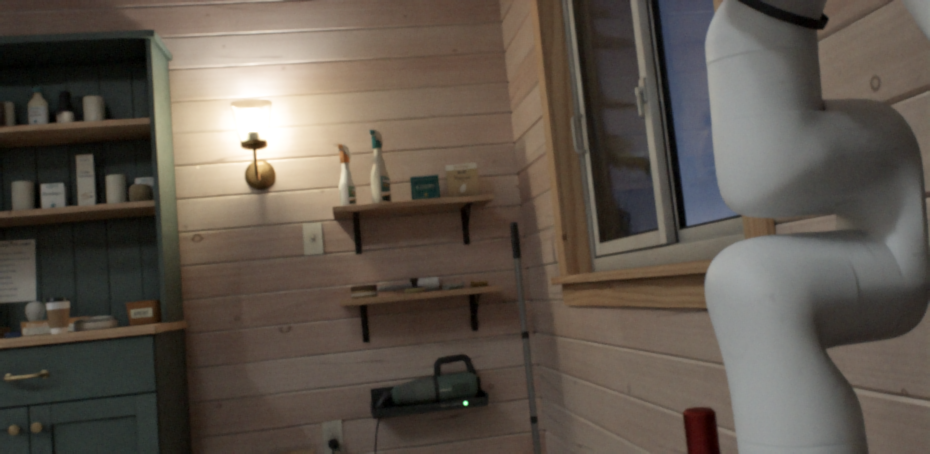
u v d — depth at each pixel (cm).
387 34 291.3
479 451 278.6
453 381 269.3
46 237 265.7
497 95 294.4
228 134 279.2
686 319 155.0
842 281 58.4
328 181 282.1
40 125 247.4
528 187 276.8
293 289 276.5
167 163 263.9
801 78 58.7
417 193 270.1
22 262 263.7
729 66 60.3
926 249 60.1
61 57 264.2
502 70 295.8
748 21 59.4
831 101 61.6
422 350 279.9
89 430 221.6
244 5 285.2
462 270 285.1
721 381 142.3
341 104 286.0
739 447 61.8
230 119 279.9
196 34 281.7
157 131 253.0
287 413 271.1
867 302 58.9
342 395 274.3
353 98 286.8
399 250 282.8
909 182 60.2
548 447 278.7
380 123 287.1
